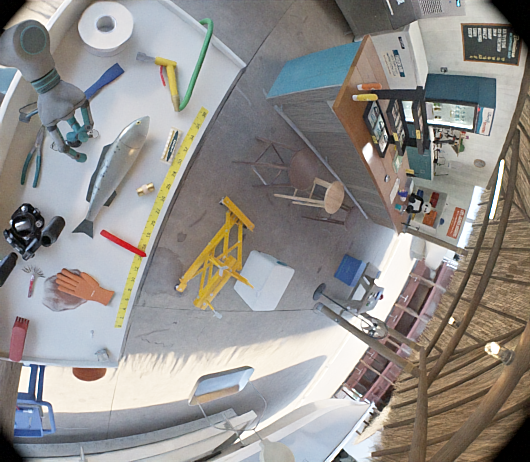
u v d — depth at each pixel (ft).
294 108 5.586
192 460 6.575
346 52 3.893
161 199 2.320
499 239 7.057
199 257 6.170
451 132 8.904
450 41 5.196
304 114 5.671
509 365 2.215
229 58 2.124
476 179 12.344
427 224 14.603
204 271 5.603
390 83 8.120
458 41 4.913
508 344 6.165
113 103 1.611
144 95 1.766
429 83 7.452
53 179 1.491
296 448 8.071
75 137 1.217
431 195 14.662
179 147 2.229
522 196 8.240
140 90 1.719
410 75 6.924
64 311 1.898
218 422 10.655
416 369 8.395
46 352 1.798
